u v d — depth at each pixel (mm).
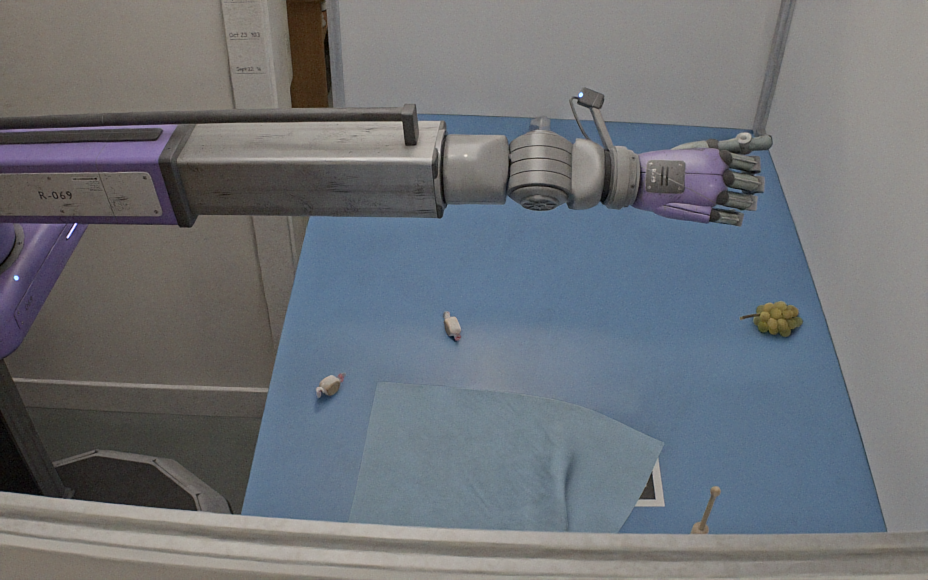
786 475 1214
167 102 1692
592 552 356
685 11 1647
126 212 1027
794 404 1304
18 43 1602
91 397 2252
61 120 1002
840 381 1335
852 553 354
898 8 1164
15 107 1695
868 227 1271
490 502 1185
